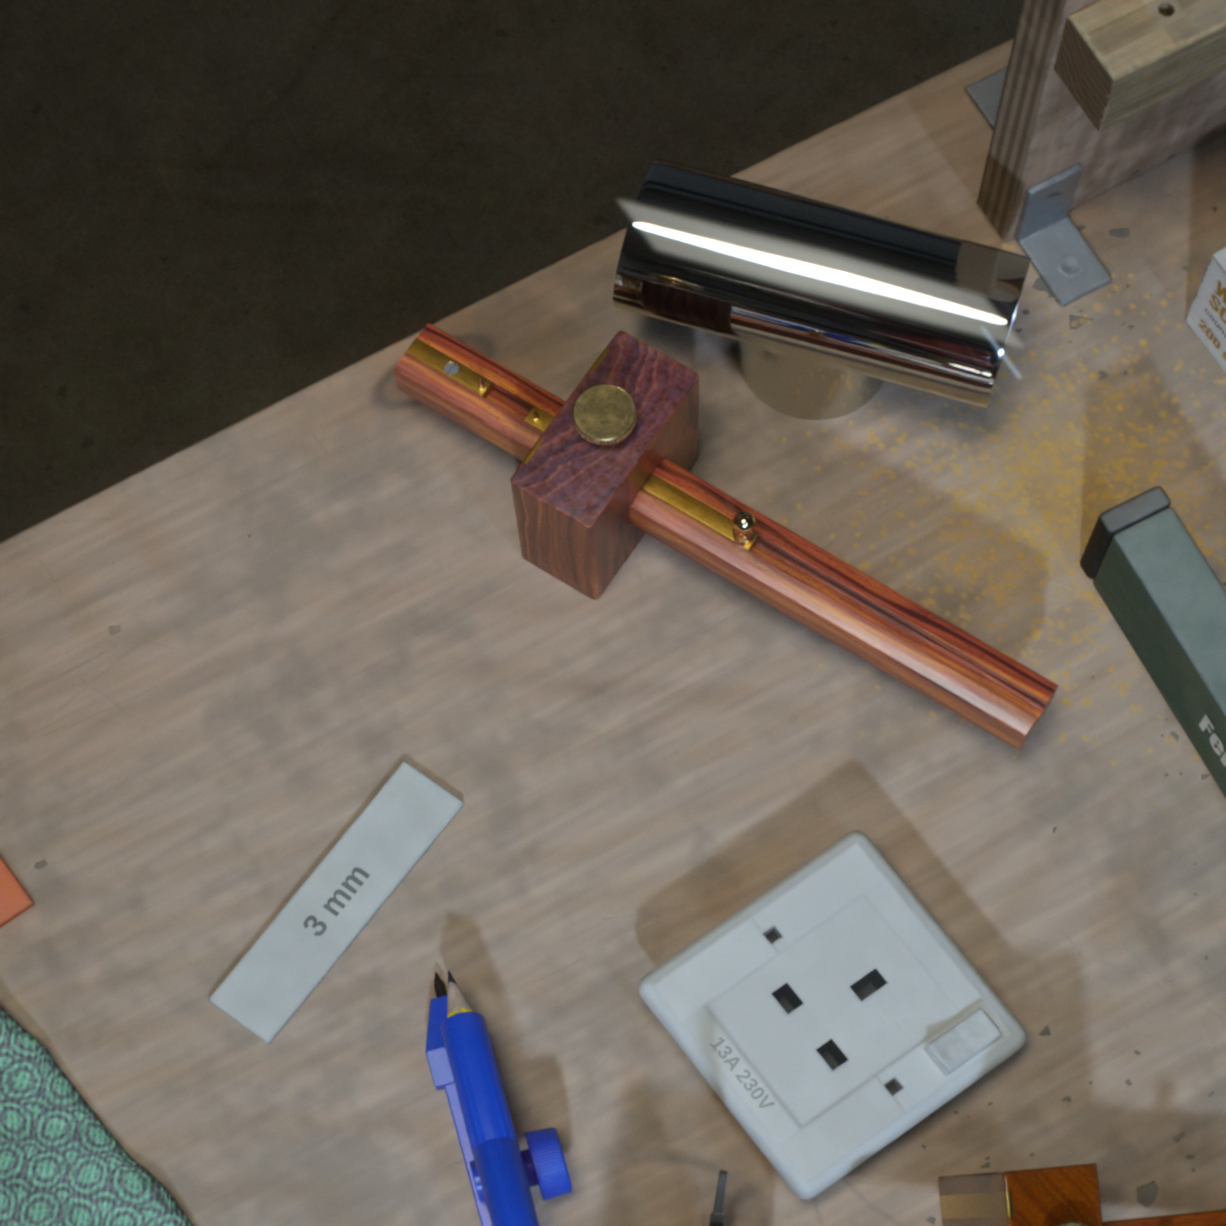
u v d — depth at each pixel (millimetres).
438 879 976
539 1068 958
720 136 1931
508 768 986
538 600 1003
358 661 998
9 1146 943
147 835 982
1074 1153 947
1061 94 937
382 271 1908
